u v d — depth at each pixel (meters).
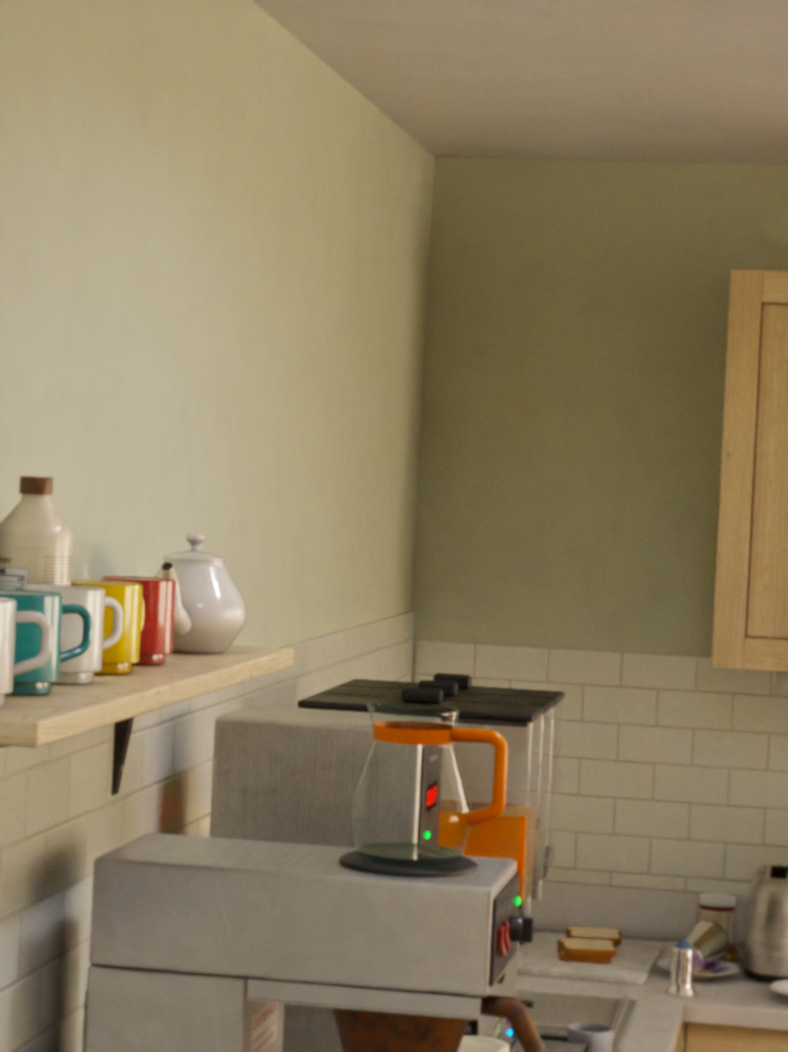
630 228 5.061
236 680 2.749
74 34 2.716
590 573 5.084
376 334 4.585
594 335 5.076
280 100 3.716
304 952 2.630
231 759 3.171
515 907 2.765
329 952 2.626
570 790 5.089
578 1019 4.193
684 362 5.045
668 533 5.055
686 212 5.041
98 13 2.798
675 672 5.049
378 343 4.610
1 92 2.491
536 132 4.701
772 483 4.706
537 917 5.090
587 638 5.086
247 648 3.011
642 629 5.067
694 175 5.037
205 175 3.302
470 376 5.122
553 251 5.089
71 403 2.772
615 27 3.585
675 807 5.052
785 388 4.700
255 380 3.646
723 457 4.714
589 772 5.082
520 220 5.100
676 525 5.052
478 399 5.119
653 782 5.059
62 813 2.790
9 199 2.531
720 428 5.034
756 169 5.015
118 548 2.984
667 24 3.543
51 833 2.753
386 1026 2.646
